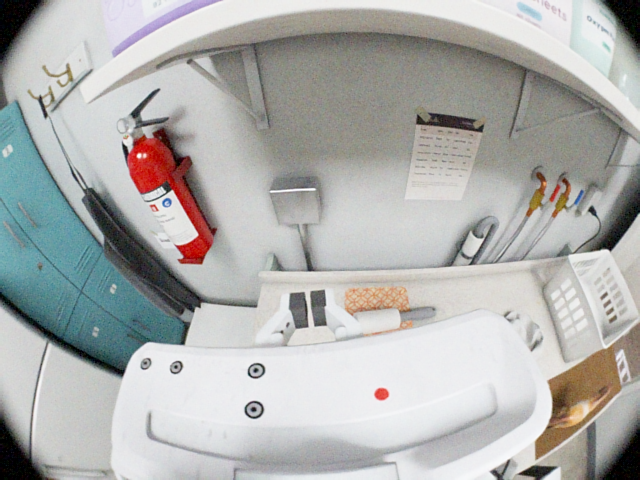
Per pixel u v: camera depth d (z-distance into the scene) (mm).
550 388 301
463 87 312
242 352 91
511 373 59
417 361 79
